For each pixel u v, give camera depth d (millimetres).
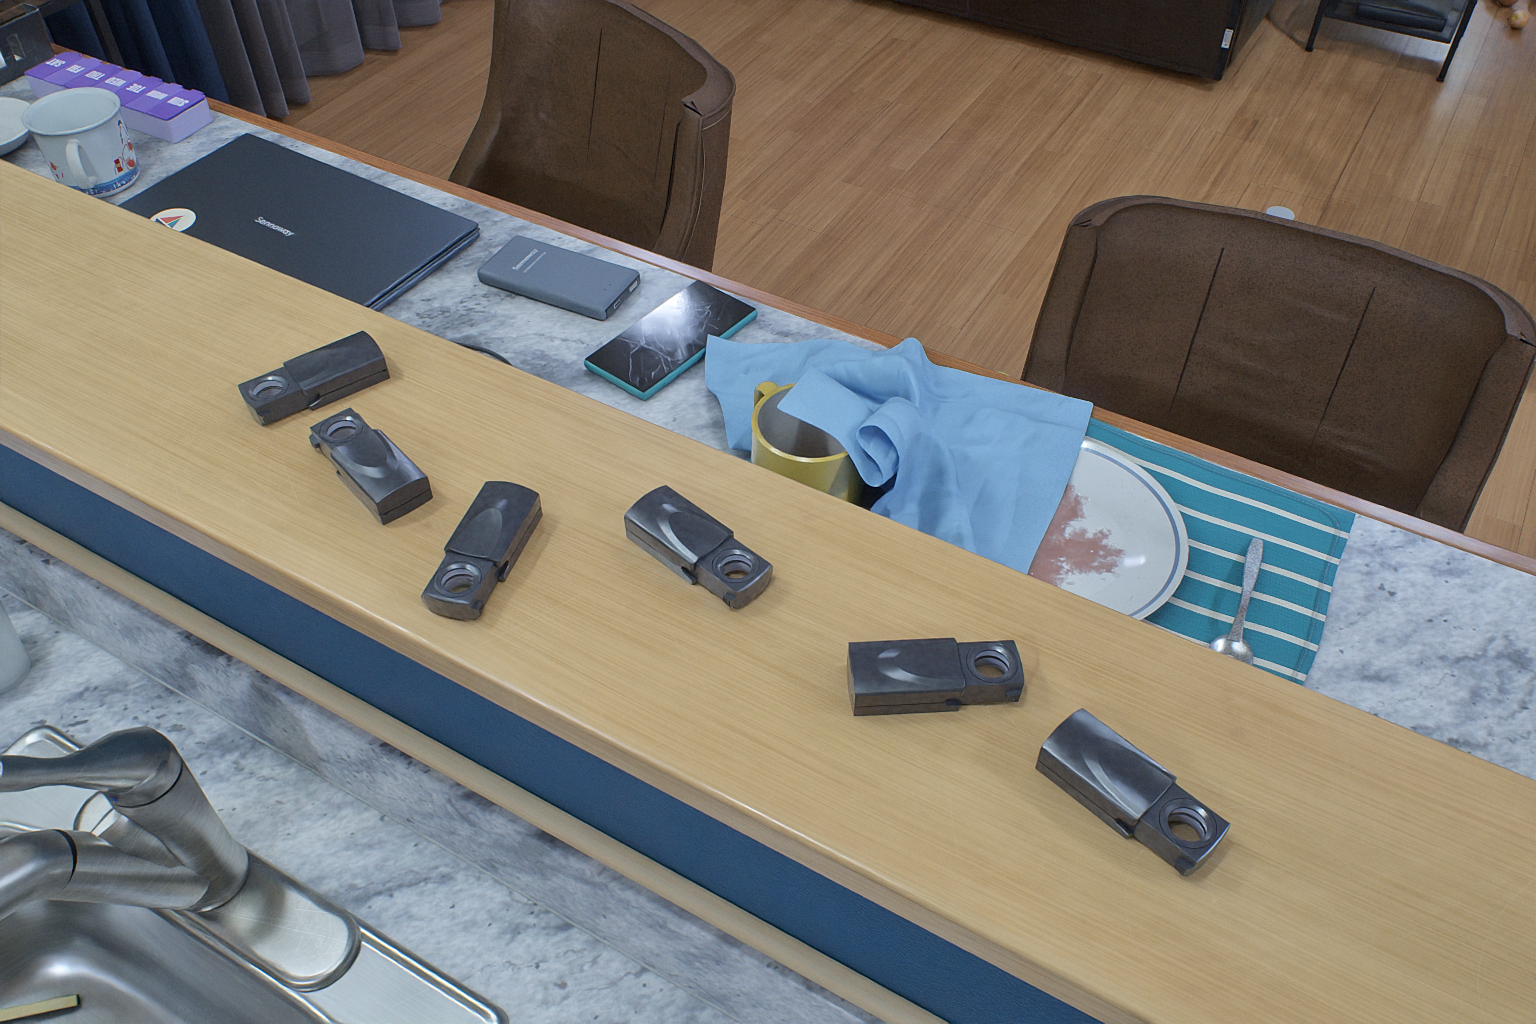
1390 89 3526
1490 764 600
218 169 1270
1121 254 1238
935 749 607
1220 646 869
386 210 1218
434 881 892
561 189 1691
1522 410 2599
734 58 3664
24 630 1049
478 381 795
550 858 811
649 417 1041
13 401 784
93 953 1009
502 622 661
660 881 773
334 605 678
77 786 738
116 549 928
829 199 3150
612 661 644
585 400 783
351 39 3546
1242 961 534
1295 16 3838
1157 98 3495
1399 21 3538
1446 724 830
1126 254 1240
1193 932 543
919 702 614
